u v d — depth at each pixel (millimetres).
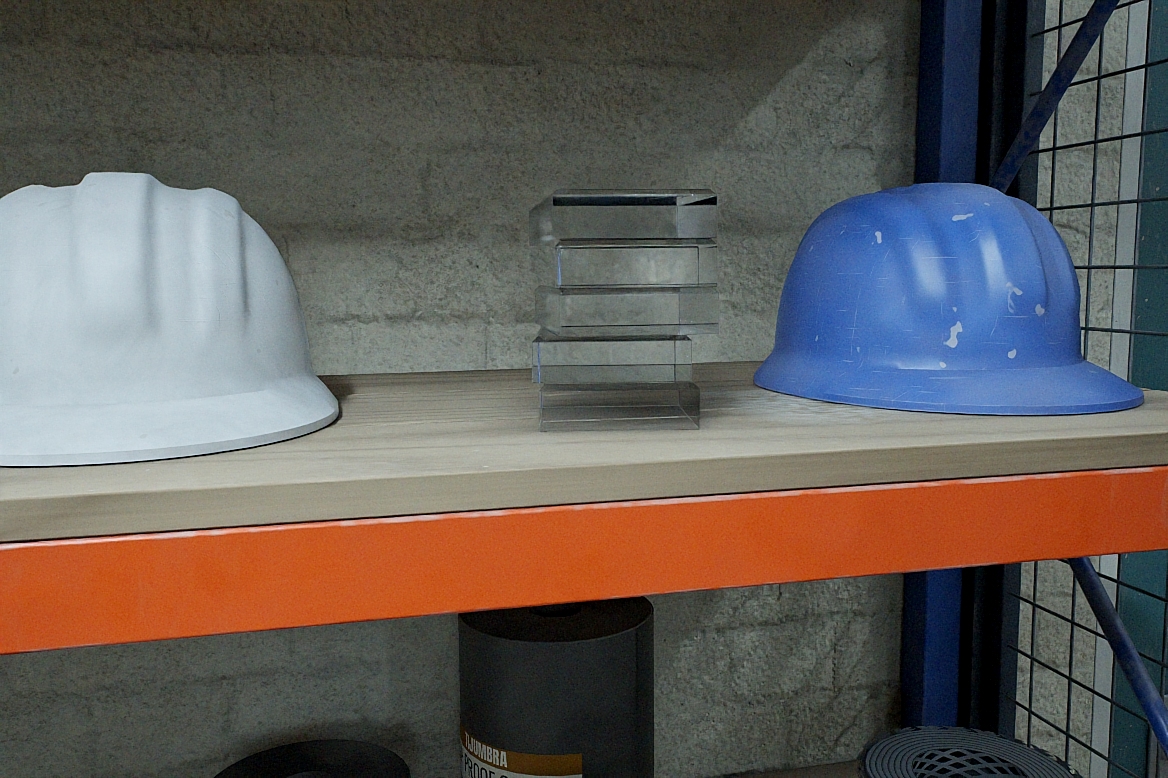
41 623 403
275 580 423
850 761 1021
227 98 823
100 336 500
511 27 871
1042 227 664
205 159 824
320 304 859
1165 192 1054
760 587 989
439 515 438
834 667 1019
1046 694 1084
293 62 832
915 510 493
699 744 992
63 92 794
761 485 474
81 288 498
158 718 865
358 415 613
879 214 667
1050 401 585
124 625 411
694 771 994
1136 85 1026
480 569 444
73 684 846
